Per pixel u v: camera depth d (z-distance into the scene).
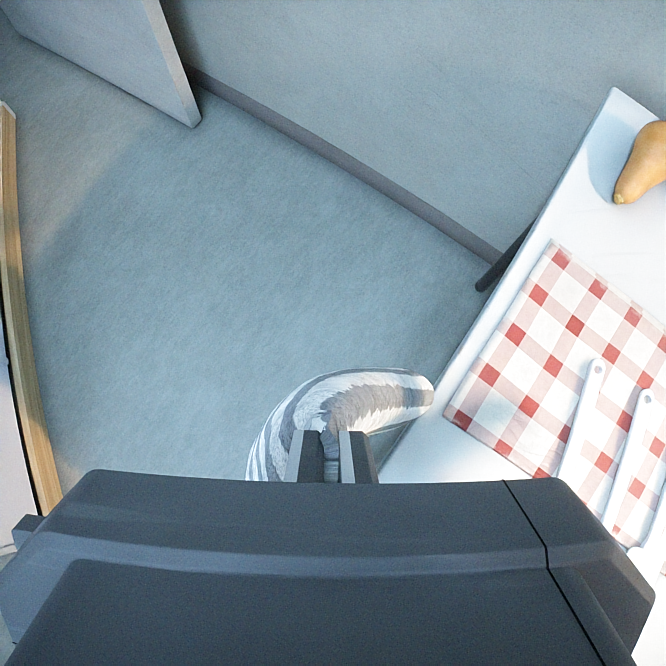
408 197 1.253
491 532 0.076
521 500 0.085
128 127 1.366
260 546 0.072
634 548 0.436
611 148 0.549
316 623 0.060
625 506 0.452
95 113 1.378
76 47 1.285
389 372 0.377
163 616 0.059
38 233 1.287
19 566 0.069
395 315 1.249
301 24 0.895
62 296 1.247
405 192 1.241
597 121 0.558
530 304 0.498
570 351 0.489
